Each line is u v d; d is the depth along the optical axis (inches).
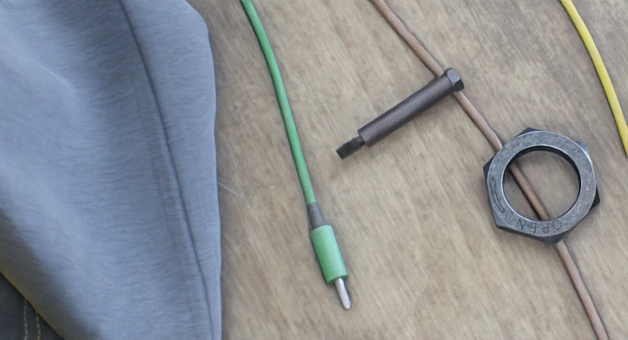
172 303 25.13
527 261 25.98
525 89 26.89
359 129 26.20
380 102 26.82
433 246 26.05
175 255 25.34
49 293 23.54
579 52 27.09
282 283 25.86
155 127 25.66
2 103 23.19
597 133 26.65
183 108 25.76
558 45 27.13
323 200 26.29
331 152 26.55
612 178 26.41
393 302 25.77
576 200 25.86
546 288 25.84
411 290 25.83
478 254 26.01
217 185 26.37
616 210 26.24
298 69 27.00
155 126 25.67
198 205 25.55
